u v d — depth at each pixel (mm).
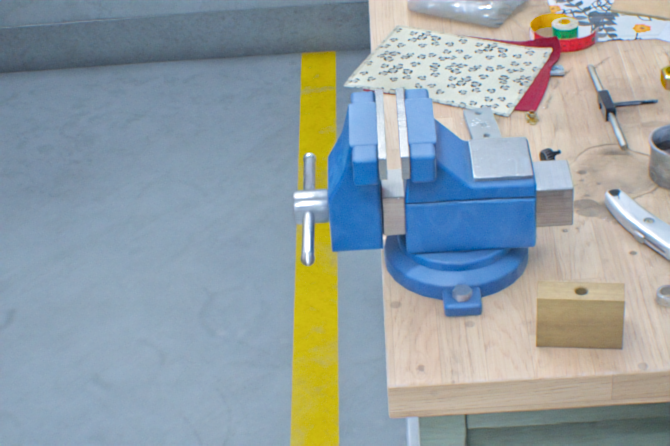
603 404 1400
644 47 1863
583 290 1396
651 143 1601
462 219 1465
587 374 1382
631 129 1711
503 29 1922
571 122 1732
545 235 1559
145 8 3563
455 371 1398
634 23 1912
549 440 1524
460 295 1453
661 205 1587
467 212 1461
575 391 1391
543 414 1446
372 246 1486
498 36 1908
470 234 1475
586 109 1752
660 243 1509
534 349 1415
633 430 1517
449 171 1437
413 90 1500
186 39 3605
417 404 1400
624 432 1519
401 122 1451
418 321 1461
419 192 1448
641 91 1778
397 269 1503
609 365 1388
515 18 1944
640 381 1385
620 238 1545
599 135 1706
